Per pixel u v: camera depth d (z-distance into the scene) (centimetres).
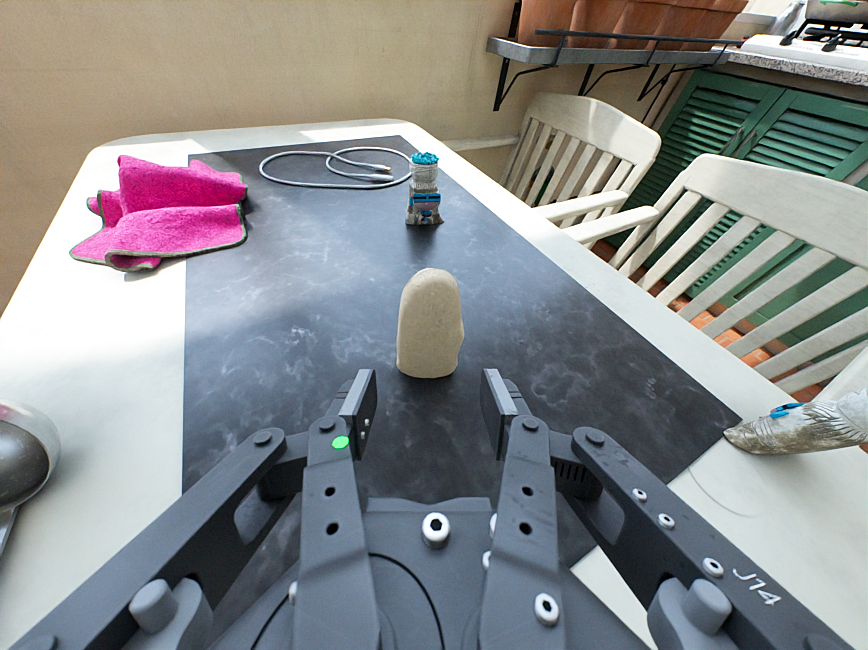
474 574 5.3
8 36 48.4
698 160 63.2
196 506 6.6
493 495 20.5
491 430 11.4
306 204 44.6
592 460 7.9
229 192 40.0
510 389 12.1
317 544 5.3
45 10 48.2
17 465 19.6
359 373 12.7
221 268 33.9
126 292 30.7
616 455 8.0
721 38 121.6
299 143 60.8
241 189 40.7
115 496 19.1
